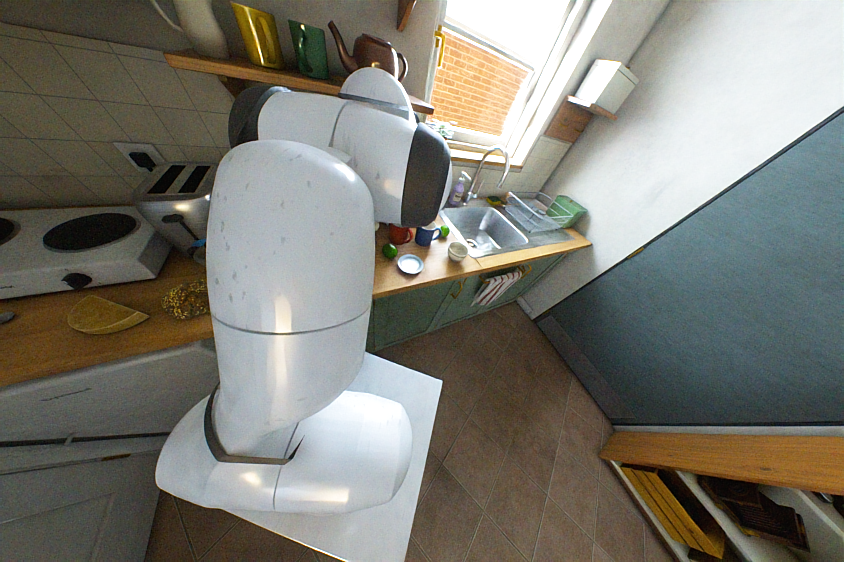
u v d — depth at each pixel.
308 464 0.156
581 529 0.929
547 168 1.316
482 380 1.340
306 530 0.336
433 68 0.751
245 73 0.383
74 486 0.501
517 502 0.951
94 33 0.360
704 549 0.796
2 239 0.356
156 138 0.506
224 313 0.094
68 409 0.402
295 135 0.134
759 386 0.755
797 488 0.561
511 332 1.671
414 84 0.668
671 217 0.907
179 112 0.489
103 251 0.398
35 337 0.328
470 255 0.818
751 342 0.758
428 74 0.731
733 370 0.812
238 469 0.137
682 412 0.987
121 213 0.473
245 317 0.093
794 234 0.636
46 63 0.356
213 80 0.474
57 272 0.357
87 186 0.513
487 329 1.634
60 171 0.470
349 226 0.109
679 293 0.932
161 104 0.465
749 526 0.704
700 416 0.927
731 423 0.838
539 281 1.670
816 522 0.655
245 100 0.134
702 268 0.849
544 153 1.190
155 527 0.657
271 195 0.084
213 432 0.125
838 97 0.524
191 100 0.483
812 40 0.538
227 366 0.106
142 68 0.413
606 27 0.753
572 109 0.992
